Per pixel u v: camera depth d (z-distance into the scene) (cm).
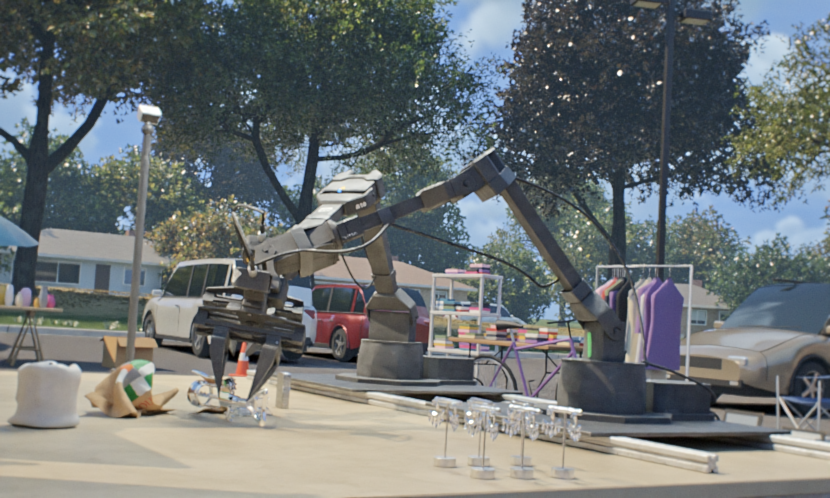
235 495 83.5
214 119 3287.8
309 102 3282.0
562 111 3893.7
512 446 129.5
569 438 134.9
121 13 2725.2
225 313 140.2
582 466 114.3
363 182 188.7
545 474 106.3
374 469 102.6
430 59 3490.8
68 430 119.0
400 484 94.1
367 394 180.5
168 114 3283.9
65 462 95.3
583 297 150.4
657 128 3623.3
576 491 98.4
